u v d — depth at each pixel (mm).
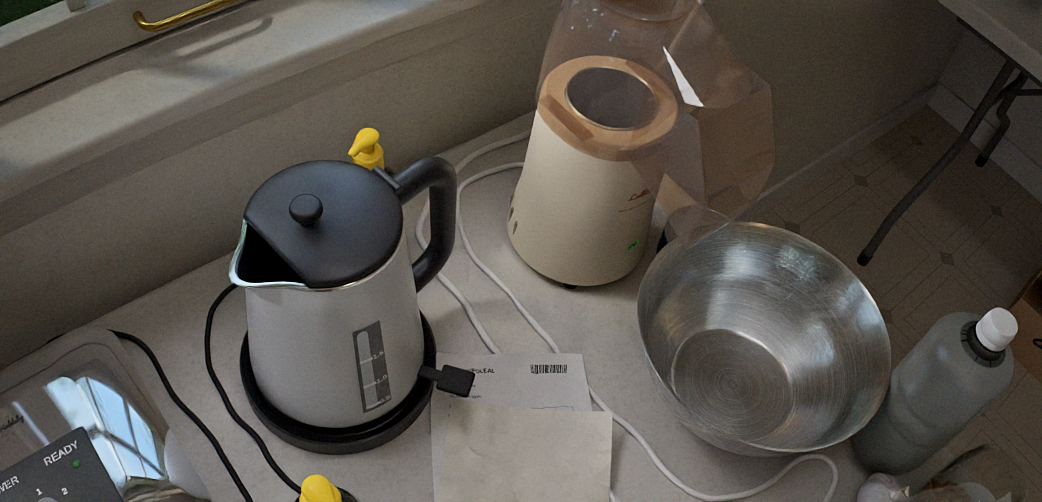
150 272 806
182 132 695
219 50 674
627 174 733
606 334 828
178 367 745
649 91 760
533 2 882
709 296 830
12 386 604
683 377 804
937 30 1954
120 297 800
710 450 762
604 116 816
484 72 937
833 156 2043
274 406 701
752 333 841
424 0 745
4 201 574
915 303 1869
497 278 847
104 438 591
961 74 2220
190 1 675
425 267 765
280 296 576
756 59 1375
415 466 719
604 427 744
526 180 807
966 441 1649
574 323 832
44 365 621
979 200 2126
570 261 821
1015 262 2000
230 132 751
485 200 916
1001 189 2170
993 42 1354
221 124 719
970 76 2198
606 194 750
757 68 1403
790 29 1379
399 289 626
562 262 824
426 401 749
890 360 717
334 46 701
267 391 690
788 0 1296
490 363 784
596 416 750
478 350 799
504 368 782
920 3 1729
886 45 1768
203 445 702
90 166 650
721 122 1465
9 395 598
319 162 629
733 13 1210
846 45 1604
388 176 630
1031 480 1603
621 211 772
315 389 653
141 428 605
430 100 911
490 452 734
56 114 609
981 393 615
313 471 703
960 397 624
